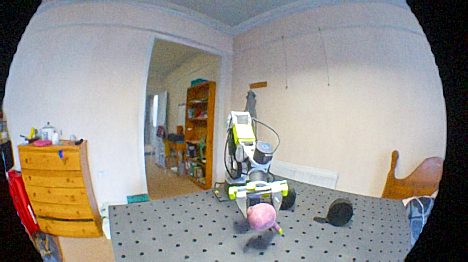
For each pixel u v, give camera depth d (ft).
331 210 1.206
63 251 1.121
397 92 2.199
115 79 4.422
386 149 2.636
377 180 2.782
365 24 2.534
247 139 1.872
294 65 5.260
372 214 1.031
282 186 1.288
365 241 0.672
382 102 2.740
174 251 0.940
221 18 6.326
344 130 3.905
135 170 5.181
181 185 8.595
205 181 8.483
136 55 4.810
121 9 3.835
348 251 0.674
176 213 1.560
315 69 4.602
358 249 0.626
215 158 7.912
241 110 7.516
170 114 14.767
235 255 0.959
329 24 3.777
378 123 2.907
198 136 10.385
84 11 2.650
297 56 5.110
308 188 2.287
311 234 1.109
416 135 1.584
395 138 2.362
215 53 7.231
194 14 5.823
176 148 9.828
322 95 4.495
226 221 1.491
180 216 1.510
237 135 1.886
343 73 3.781
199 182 8.687
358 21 2.769
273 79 6.067
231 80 8.044
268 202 1.928
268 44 6.118
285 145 5.703
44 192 1.589
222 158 8.017
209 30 6.843
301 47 4.917
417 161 1.447
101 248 2.367
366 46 2.849
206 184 8.060
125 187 4.878
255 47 6.666
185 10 5.453
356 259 0.521
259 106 6.681
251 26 6.668
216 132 7.840
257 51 6.631
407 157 1.880
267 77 6.296
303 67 4.972
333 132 4.222
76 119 3.524
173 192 7.536
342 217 1.089
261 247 1.046
